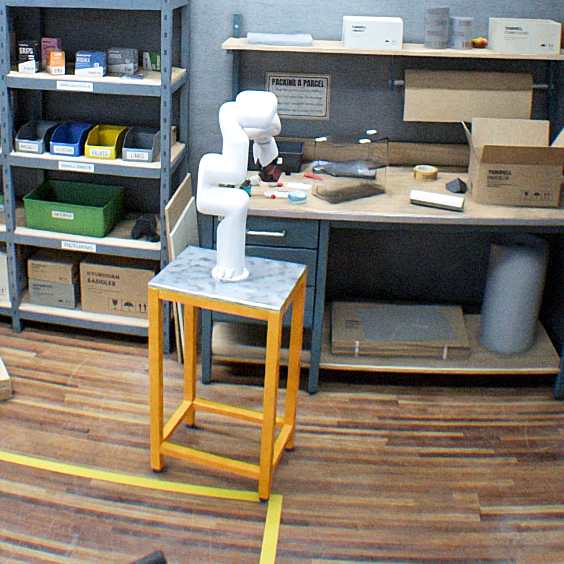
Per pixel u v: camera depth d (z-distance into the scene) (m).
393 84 3.187
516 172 2.749
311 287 2.829
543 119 3.260
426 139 3.370
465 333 2.945
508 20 3.202
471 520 2.034
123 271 3.285
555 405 2.652
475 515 2.057
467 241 3.380
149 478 2.321
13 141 3.474
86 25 3.610
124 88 3.124
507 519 2.016
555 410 2.616
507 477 2.236
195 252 2.537
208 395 2.876
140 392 2.885
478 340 3.008
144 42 3.565
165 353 3.216
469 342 2.996
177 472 2.360
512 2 3.236
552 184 2.718
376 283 3.482
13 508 2.109
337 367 2.867
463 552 1.889
